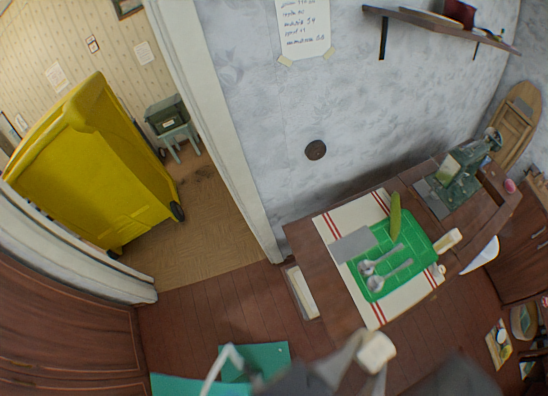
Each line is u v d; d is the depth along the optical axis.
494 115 0.798
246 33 0.319
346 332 0.454
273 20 0.313
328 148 0.660
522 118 0.585
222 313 1.180
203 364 0.971
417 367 0.766
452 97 0.669
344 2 0.307
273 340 1.049
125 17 1.007
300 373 0.124
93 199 1.008
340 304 0.503
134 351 0.885
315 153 0.618
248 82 0.404
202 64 0.329
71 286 0.732
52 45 0.755
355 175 0.854
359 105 0.558
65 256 0.613
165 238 1.570
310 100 0.494
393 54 0.442
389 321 0.446
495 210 0.547
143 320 1.158
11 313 0.219
